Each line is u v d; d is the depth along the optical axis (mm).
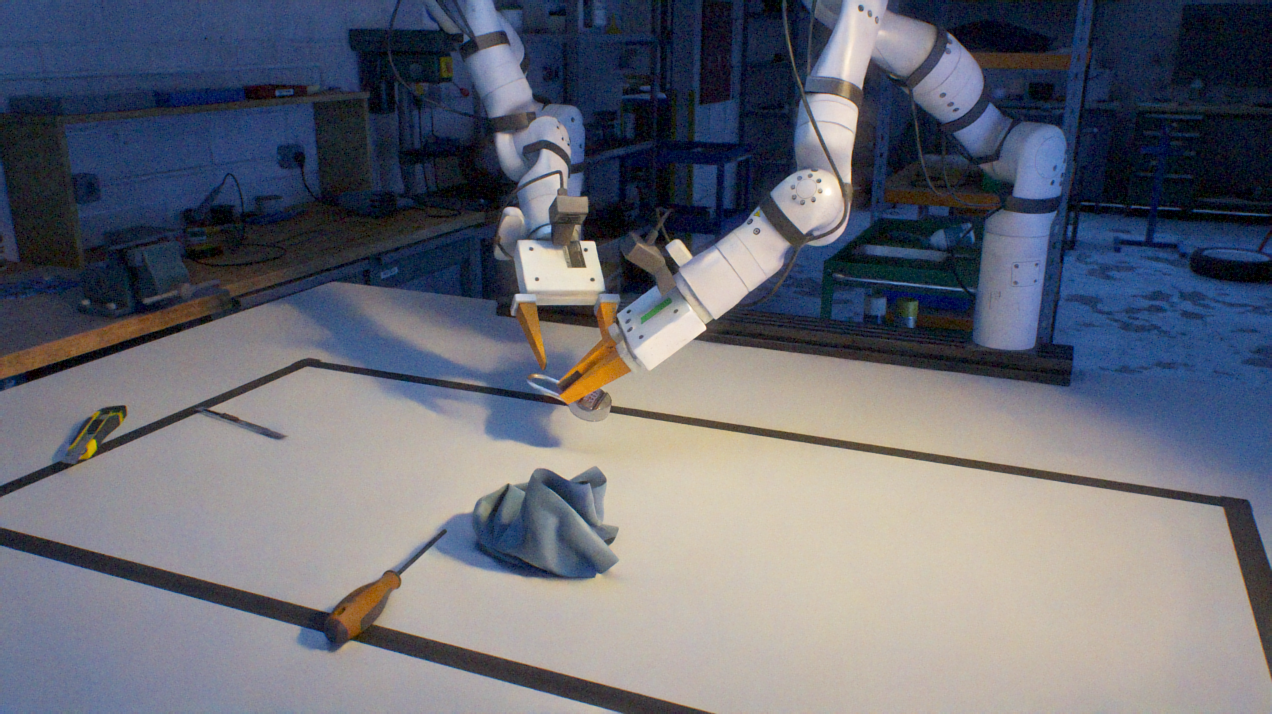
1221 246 7218
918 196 3275
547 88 4874
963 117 1420
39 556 1024
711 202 7205
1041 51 3081
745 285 1202
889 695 819
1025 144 1457
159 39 2852
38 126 2396
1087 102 8318
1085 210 8634
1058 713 799
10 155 2462
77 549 1037
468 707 801
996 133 1507
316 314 1890
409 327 1813
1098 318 5382
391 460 1256
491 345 1713
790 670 850
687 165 6771
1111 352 4813
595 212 5069
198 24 2967
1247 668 857
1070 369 1526
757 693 820
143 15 2795
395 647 877
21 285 2222
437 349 1690
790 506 1143
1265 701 815
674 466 1245
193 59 2966
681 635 898
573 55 4066
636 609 938
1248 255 6452
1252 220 8227
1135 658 870
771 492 1177
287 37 3294
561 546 979
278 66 3249
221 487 1179
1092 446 1314
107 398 1458
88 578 984
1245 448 1311
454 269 4345
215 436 1326
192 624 909
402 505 1138
